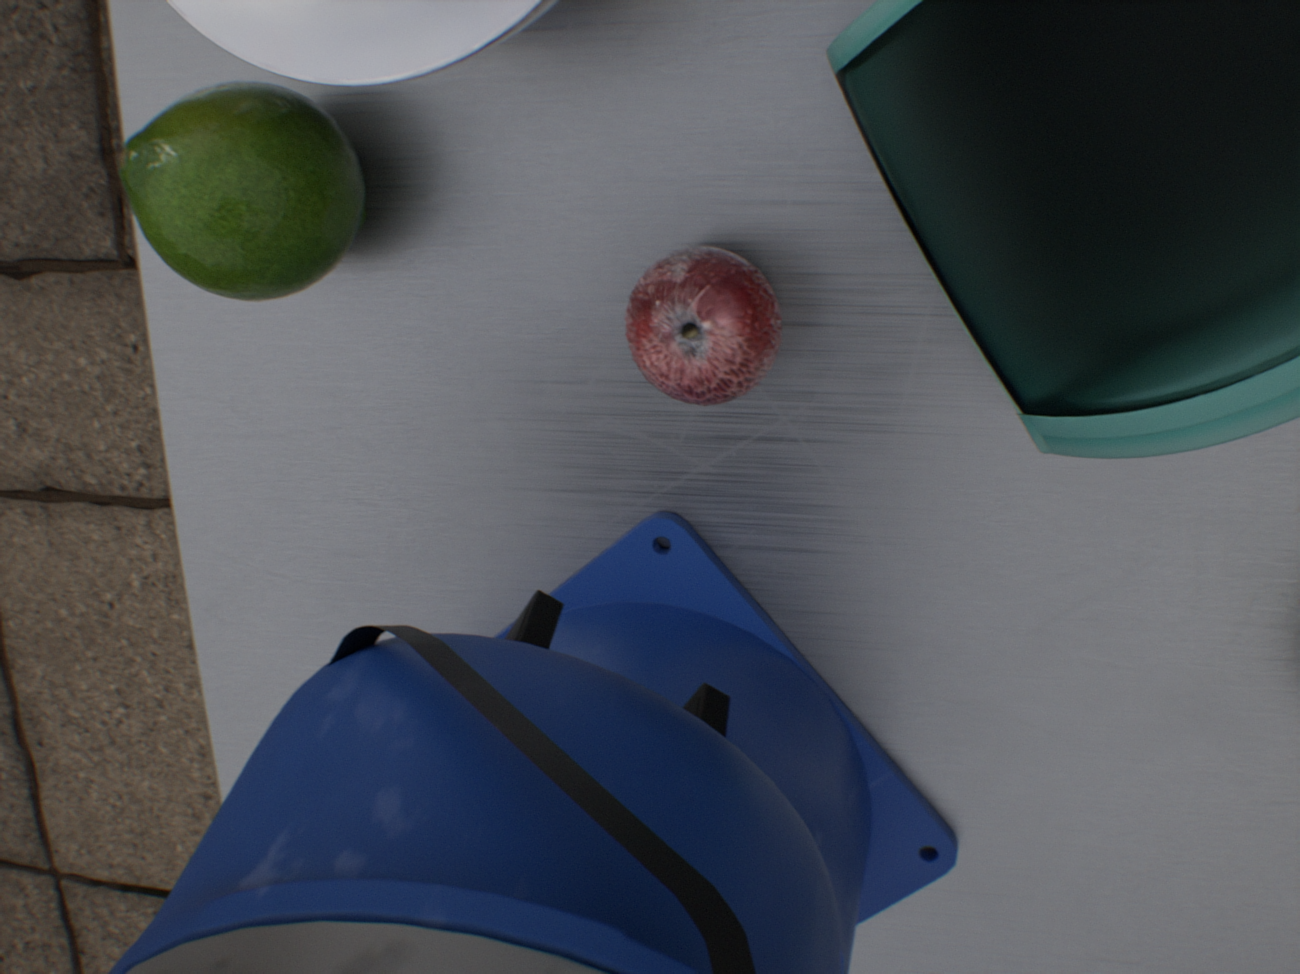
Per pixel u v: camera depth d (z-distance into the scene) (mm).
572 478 353
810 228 317
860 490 334
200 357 369
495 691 132
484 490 360
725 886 130
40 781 1808
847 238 315
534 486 356
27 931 1920
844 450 332
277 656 395
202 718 1693
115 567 1652
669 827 131
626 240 329
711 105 313
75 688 1734
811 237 317
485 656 144
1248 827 337
